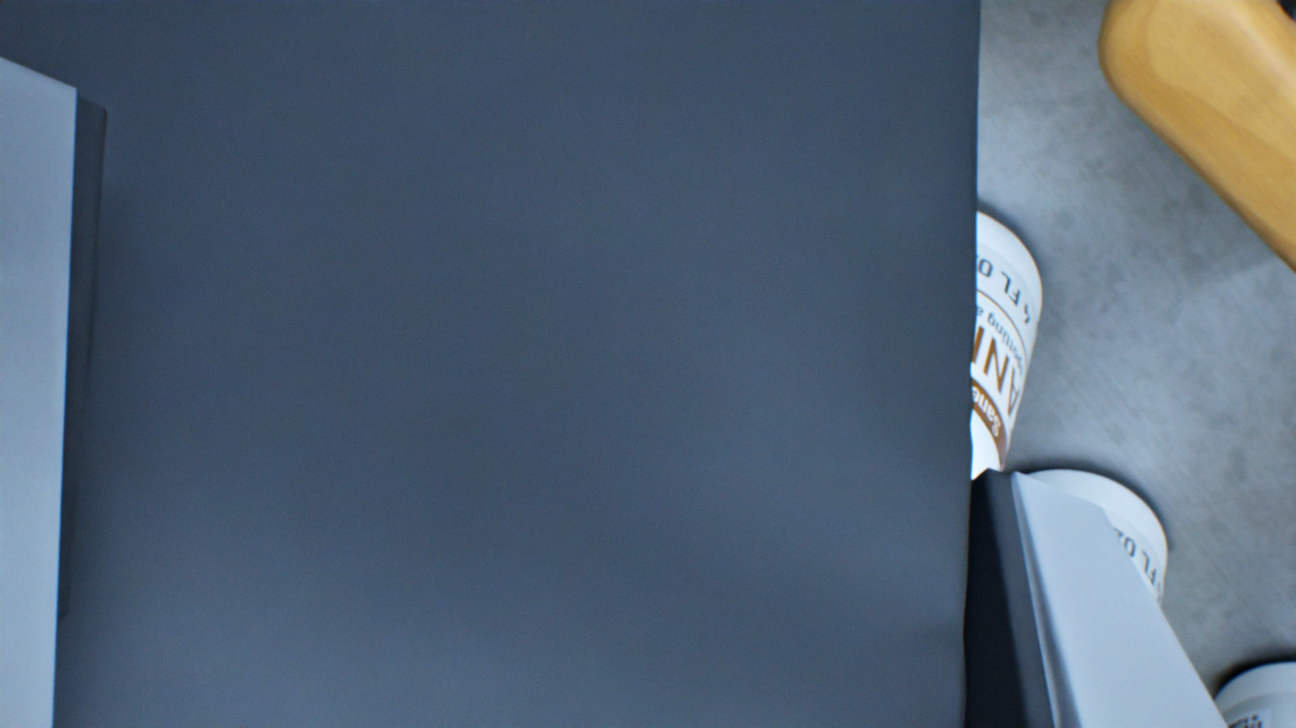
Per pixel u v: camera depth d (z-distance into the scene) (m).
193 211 0.160
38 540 0.129
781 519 0.167
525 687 0.157
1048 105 0.681
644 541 0.163
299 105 0.164
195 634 0.151
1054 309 0.714
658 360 0.167
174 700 0.149
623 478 0.164
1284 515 0.732
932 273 0.176
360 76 0.166
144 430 0.153
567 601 0.159
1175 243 0.694
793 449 0.168
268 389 0.158
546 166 0.169
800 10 0.178
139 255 0.158
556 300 0.166
